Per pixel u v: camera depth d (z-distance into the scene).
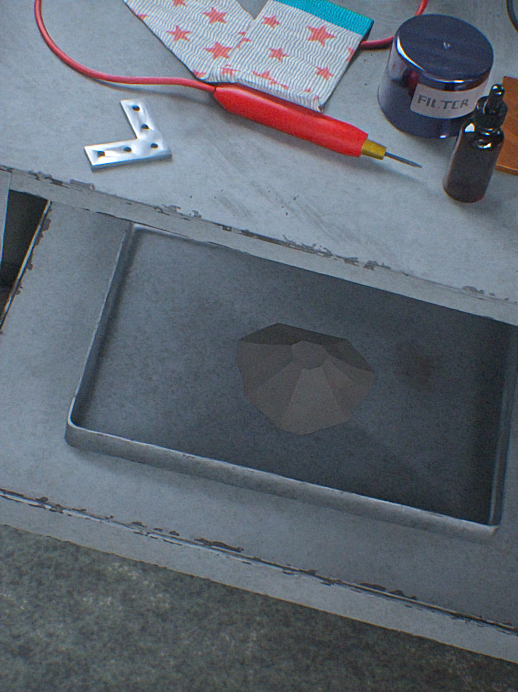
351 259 1.392
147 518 1.728
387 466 1.808
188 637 2.146
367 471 1.800
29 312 1.858
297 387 1.822
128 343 1.850
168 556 1.737
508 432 1.825
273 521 1.749
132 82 1.462
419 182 1.455
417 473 1.808
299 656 2.155
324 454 1.804
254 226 1.396
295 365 1.827
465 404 1.873
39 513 1.728
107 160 1.407
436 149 1.481
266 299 1.916
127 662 2.113
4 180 1.433
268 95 1.455
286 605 2.195
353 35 1.539
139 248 1.931
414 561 1.747
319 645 2.168
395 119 1.485
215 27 1.523
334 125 1.446
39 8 1.500
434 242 1.417
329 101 1.496
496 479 1.818
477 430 1.854
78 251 1.919
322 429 1.823
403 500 1.785
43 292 1.877
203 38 1.512
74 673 2.093
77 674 2.093
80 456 1.759
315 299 1.928
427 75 1.443
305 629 2.179
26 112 1.431
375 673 2.157
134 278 1.905
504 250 1.423
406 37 1.464
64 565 2.179
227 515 1.745
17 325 1.845
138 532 1.720
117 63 1.482
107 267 1.912
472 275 1.401
